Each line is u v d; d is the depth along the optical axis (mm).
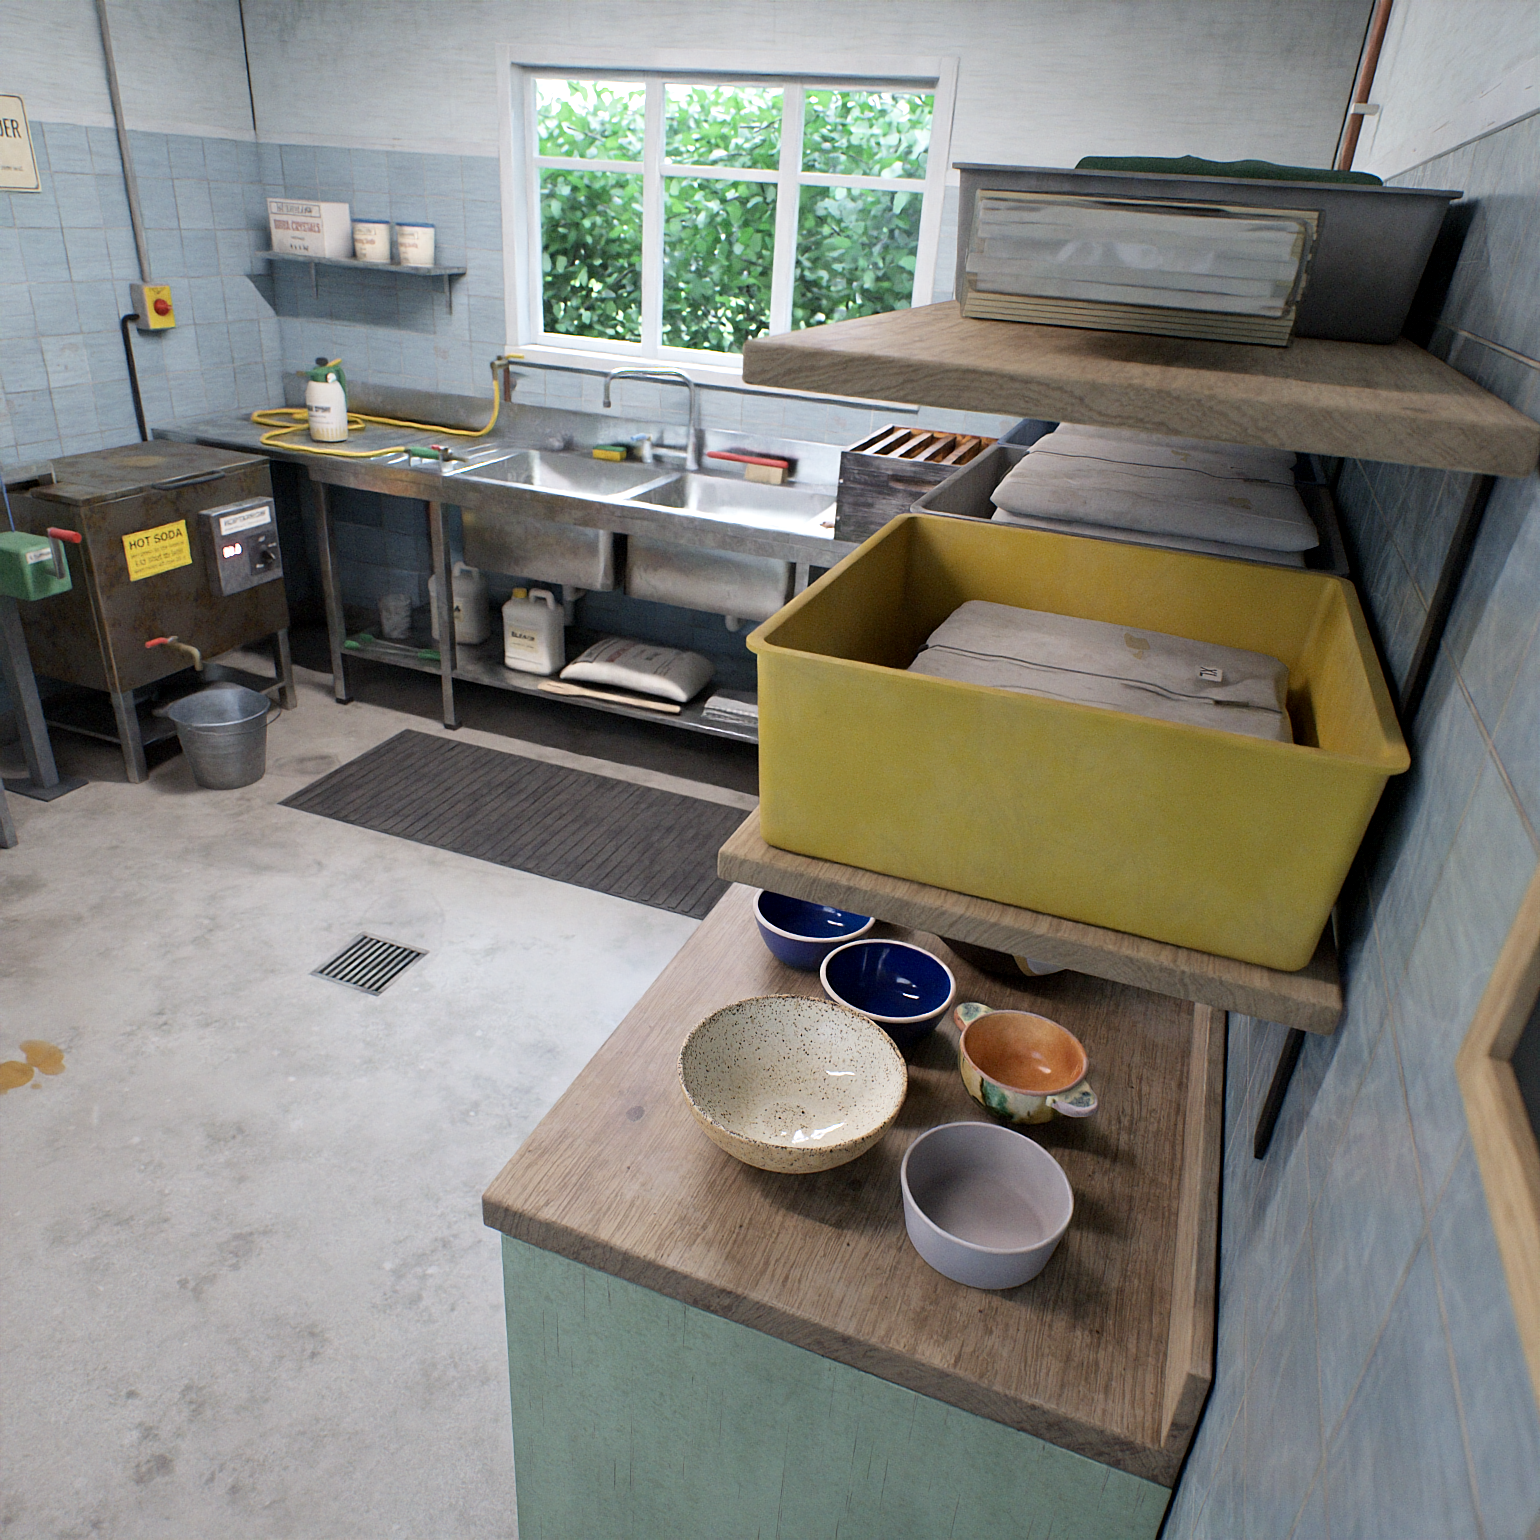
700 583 3441
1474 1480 362
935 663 879
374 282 4104
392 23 3713
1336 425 551
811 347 629
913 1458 964
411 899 3014
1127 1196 1082
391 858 3189
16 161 3279
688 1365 1024
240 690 3580
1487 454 534
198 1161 2176
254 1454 1687
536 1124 2318
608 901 3065
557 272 4976
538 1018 2615
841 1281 976
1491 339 700
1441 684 631
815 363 629
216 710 3579
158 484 3269
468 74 3690
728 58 3387
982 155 3257
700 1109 1028
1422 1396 422
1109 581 1016
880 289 4375
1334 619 917
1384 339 900
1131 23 3011
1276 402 557
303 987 2660
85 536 3123
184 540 3426
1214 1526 719
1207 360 702
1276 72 2942
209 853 3152
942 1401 926
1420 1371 429
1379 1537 433
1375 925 656
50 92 3343
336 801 3448
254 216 4109
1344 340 913
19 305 3386
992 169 937
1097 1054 1266
